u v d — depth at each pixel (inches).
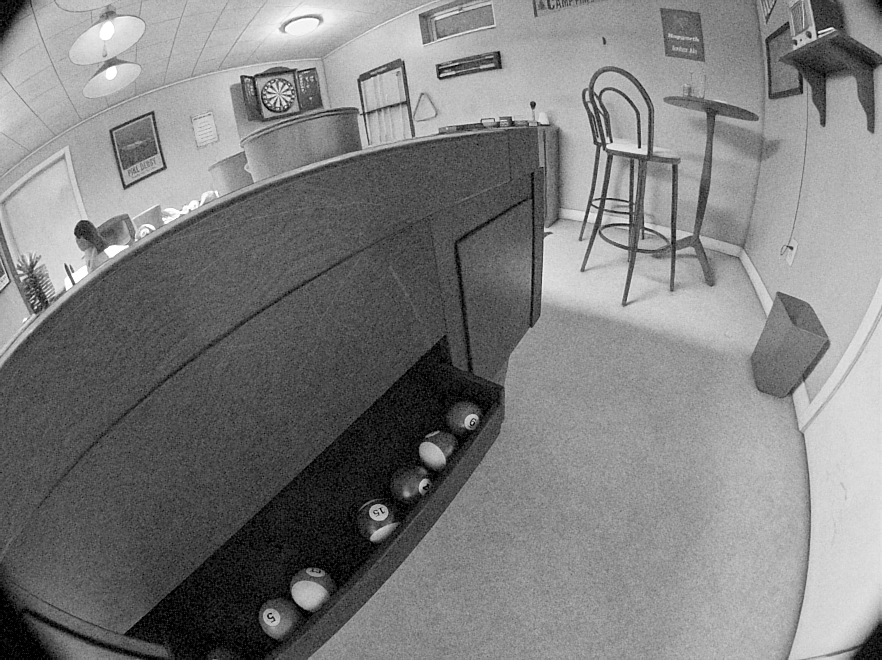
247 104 85.85
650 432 30.07
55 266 41.89
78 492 2.50
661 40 44.67
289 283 7.26
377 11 71.19
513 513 25.81
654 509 22.35
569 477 28.02
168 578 4.42
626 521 22.30
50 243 37.88
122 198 61.20
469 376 16.26
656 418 31.42
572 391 37.81
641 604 14.74
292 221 6.84
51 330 2.17
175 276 4.67
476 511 26.56
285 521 11.90
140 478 4.39
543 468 29.54
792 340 22.57
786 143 29.86
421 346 14.19
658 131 61.67
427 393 19.04
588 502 25.15
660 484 24.39
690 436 27.88
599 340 45.11
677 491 23.02
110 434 3.75
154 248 4.10
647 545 19.48
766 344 29.17
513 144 15.25
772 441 22.28
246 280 6.21
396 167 9.18
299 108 111.74
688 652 8.42
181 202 83.89
